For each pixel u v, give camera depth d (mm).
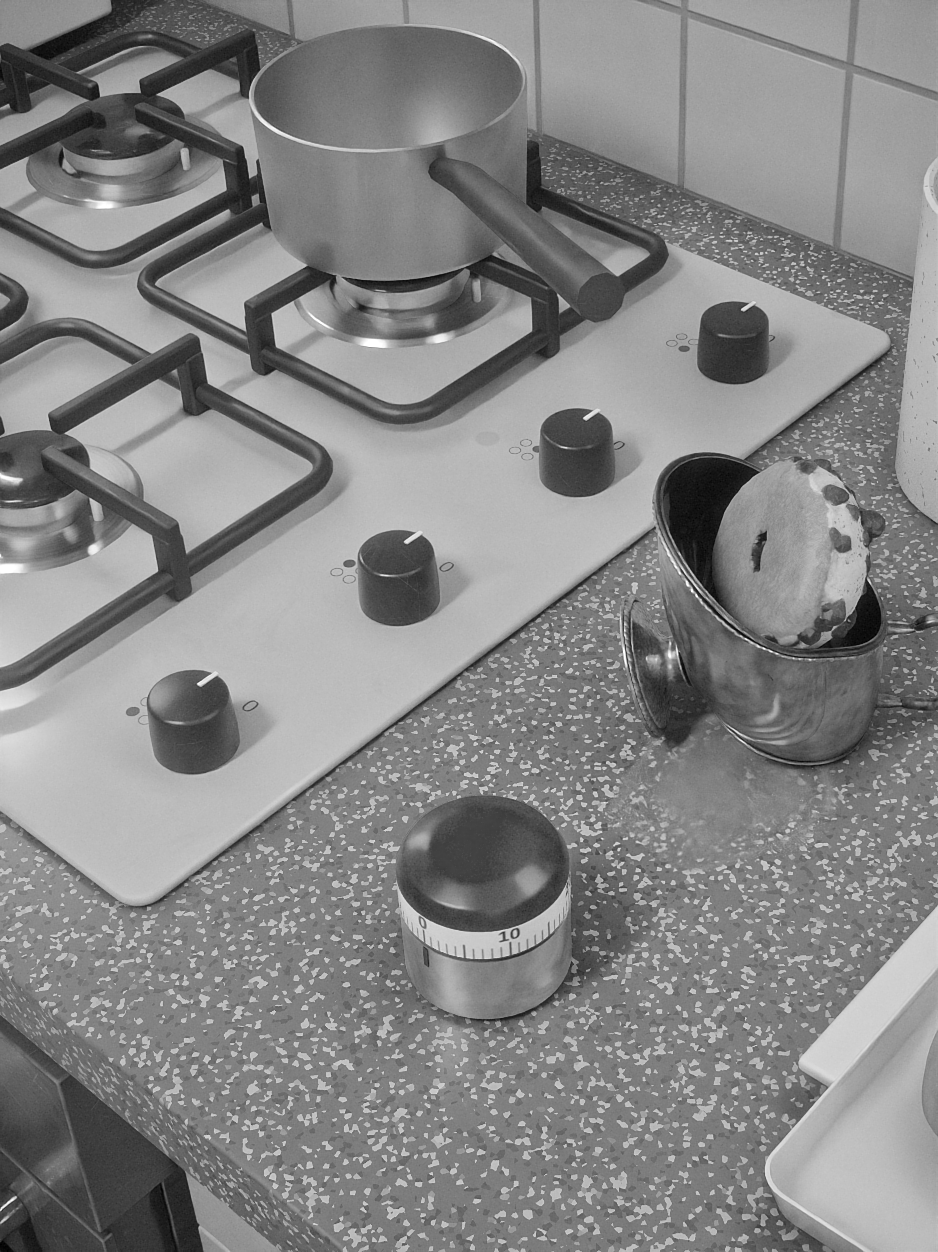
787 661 786
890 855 813
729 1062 742
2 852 836
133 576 955
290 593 941
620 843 824
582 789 848
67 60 1324
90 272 1159
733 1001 762
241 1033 762
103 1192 862
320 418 1043
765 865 812
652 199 1204
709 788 844
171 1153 762
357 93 1128
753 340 1035
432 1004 768
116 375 1005
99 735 876
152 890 809
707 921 792
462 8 1257
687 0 1133
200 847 825
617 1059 745
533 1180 709
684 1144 717
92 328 1085
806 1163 701
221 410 1031
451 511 981
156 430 1042
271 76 1083
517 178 1062
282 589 943
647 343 1080
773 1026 753
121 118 1240
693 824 829
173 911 808
